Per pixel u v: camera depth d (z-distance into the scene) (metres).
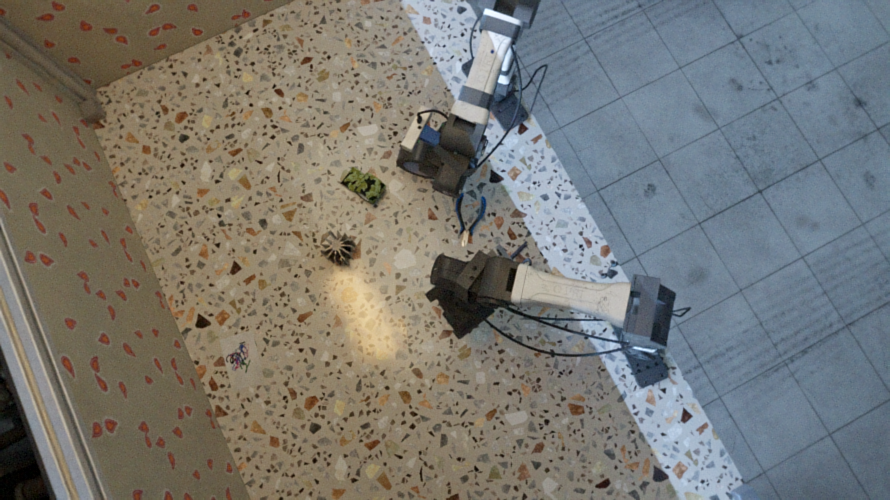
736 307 2.241
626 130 2.375
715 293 2.251
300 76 1.434
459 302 1.109
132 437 0.931
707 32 2.458
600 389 1.294
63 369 0.774
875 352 2.209
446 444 1.272
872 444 2.146
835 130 2.377
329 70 1.437
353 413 1.284
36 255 0.917
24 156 1.029
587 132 2.373
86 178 1.232
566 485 1.256
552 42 2.448
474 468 1.263
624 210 2.312
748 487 1.229
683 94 2.405
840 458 2.137
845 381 2.189
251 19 1.461
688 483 1.258
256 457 1.266
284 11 1.467
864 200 2.322
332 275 1.341
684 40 2.451
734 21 2.468
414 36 1.455
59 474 0.714
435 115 1.416
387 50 1.448
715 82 2.416
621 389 1.295
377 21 1.463
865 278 2.263
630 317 0.882
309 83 1.431
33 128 1.112
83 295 0.995
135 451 0.920
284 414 1.283
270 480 1.257
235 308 1.327
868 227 2.301
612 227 2.299
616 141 2.366
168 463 0.998
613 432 1.277
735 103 2.399
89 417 0.849
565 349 1.311
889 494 2.114
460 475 1.260
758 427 2.157
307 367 1.302
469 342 1.313
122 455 0.882
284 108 1.418
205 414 1.237
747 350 2.210
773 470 2.129
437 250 1.353
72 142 1.252
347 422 1.280
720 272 2.266
